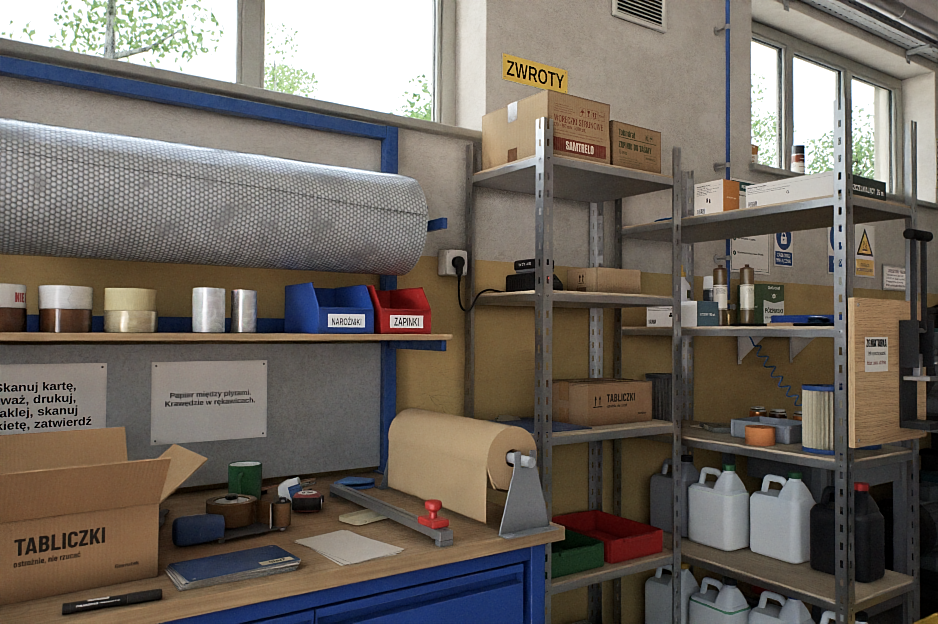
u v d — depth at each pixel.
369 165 2.252
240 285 2.023
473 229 2.462
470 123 2.577
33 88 1.751
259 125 2.060
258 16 2.257
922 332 2.207
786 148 3.847
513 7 2.580
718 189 2.496
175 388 1.884
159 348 1.867
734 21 3.293
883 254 4.012
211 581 1.228
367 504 1.716
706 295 2.797
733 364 3.253
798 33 3.842
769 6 3.527
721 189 2.486
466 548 1.468
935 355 3.386
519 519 1.564
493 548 1.506
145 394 1.846
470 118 2.578
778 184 2.306
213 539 1.464
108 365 1.800
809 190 2.220
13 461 1.348
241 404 1.979
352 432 2.166
